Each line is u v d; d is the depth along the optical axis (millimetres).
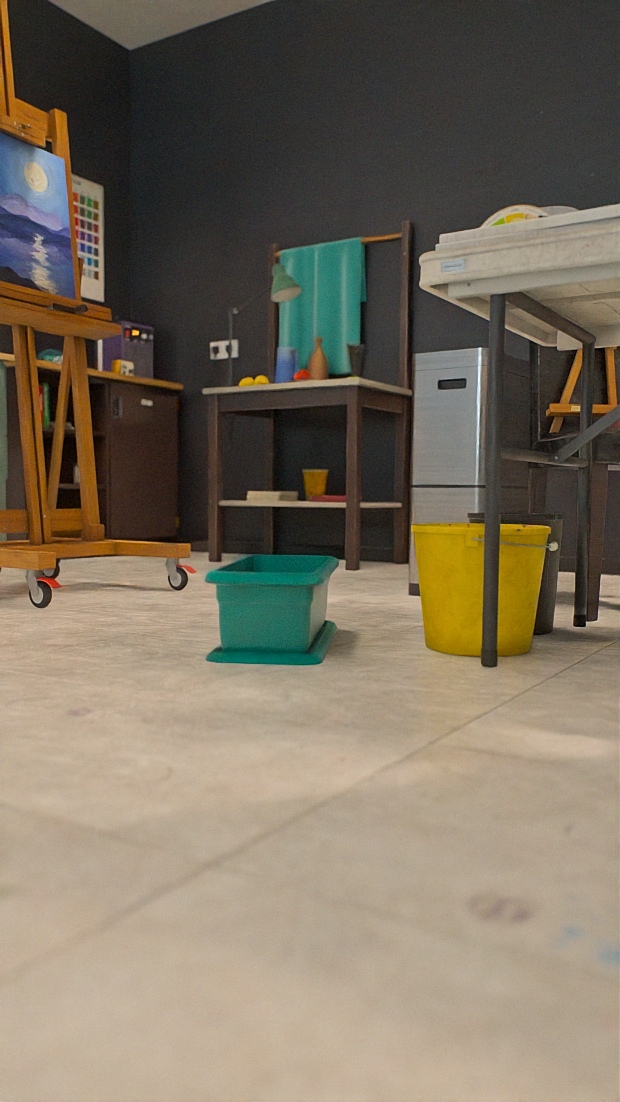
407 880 717
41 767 1003
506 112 3735
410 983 565
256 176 4422
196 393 4648
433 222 3936
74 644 1818
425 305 3977
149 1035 508
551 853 774
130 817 851
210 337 4629
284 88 4308
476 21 3783
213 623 2133
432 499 2709
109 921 646
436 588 1744
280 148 4339
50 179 2853
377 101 4049
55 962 586
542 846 789
